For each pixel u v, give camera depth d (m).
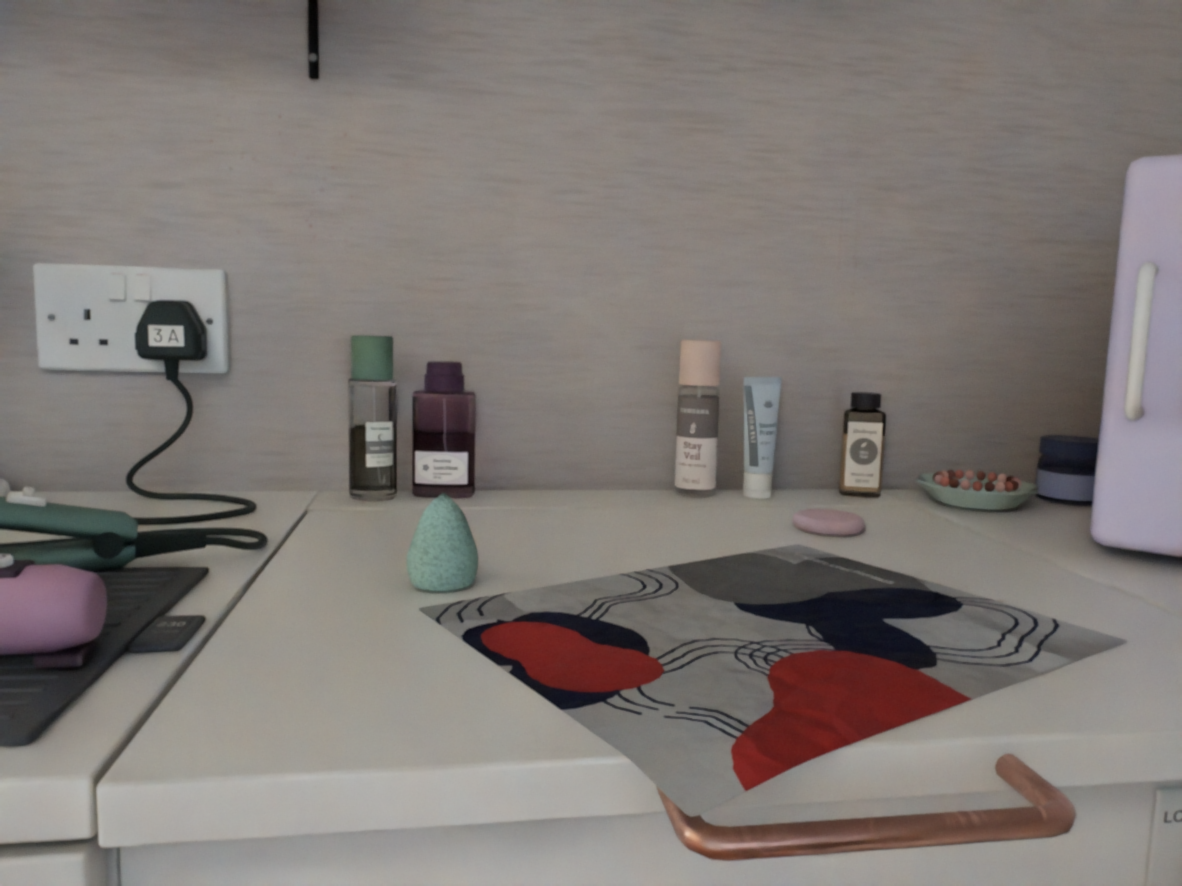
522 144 0.759
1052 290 0.855
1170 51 0.842
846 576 0.528
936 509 0.742
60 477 0.735
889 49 0.799
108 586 0.458
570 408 0.795
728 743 0.313
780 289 0.812
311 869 0.314
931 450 0.857
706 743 0.312
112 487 0.742
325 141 0.733
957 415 0.856
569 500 0.737
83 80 0.699
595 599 0.472
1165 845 0.369
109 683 0.350
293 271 0.743
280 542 0.582
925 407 0.850
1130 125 0.845
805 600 0.481
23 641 0.339
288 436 0.760
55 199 0.707
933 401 0.850
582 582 0.503
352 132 0.736
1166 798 0.366
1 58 0.688
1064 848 0.364
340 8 0.722
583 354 0.791
